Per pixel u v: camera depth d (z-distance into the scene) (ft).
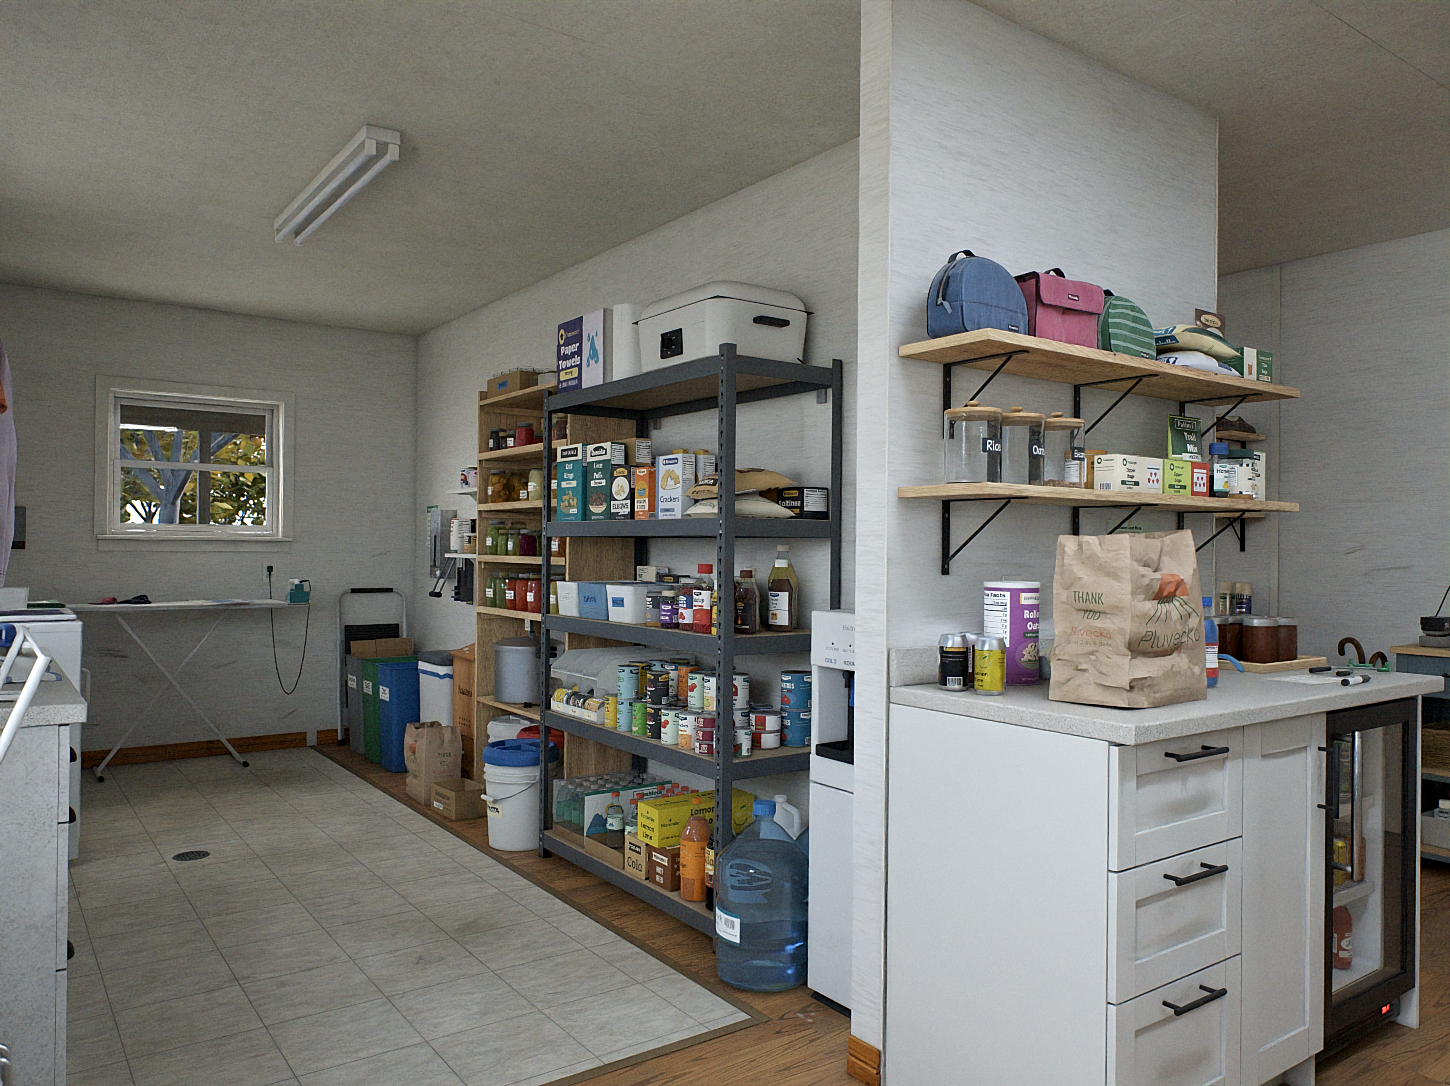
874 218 7.886
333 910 11.385
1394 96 9.896
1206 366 8.926
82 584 18.348
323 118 10.661
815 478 11.499
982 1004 6.993
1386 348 14.476
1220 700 7.163
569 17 8.571
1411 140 10.945
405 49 9.155
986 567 8.400
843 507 11.125
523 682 15.467
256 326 19.999
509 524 16.554
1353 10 8.336
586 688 13.167
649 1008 9.050
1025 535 8.683
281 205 13.427
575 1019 8.826
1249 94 9.884
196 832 14.385
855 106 10.242
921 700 7.469
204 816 15.227
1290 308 15.536
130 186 12.765
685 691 12.007
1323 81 9.596
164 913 11.241
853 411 11.015
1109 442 9.364
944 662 7.501
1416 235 14.190
